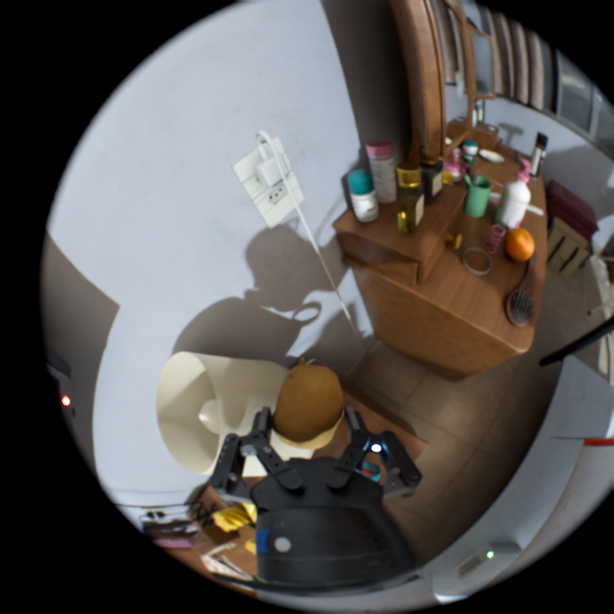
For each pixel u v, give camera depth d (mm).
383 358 1093
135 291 144
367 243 377
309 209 340
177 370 189
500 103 843
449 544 423
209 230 211
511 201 348
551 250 1022
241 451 113
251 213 253
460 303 370
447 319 425
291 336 471
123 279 124
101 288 95
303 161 273
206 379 255
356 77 222
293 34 90
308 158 277
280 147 219
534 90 460
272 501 69
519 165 582
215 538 151
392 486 95
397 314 586
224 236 235
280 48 103
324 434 159
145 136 72
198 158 147
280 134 214
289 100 184
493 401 851
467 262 408
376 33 148
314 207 347
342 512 56
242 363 227
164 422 142
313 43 121
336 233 434
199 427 211
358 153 354
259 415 155
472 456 734
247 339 355
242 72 105
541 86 375
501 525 309
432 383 979
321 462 110
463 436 804
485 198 405
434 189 348
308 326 512
